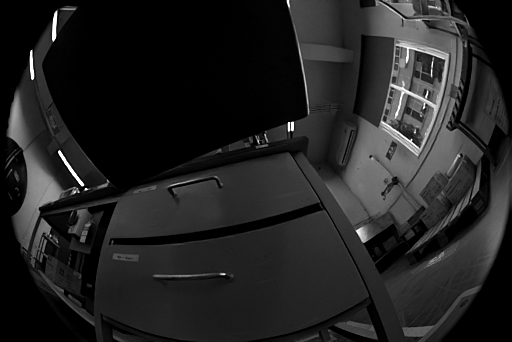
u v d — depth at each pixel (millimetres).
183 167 429
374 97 1996
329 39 2093
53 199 1250
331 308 148
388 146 1998
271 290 190
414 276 453
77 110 88
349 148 2998
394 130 1863
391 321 89
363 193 2889
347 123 2782
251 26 105
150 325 115
